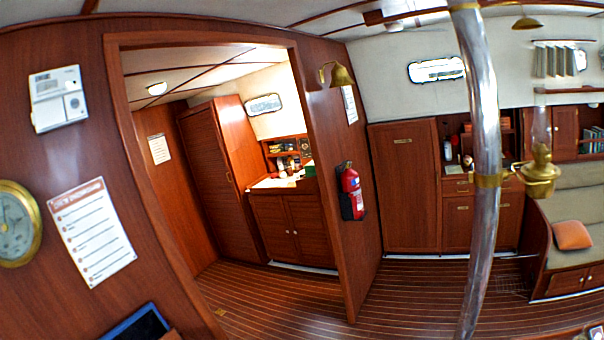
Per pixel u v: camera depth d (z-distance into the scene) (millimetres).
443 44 1499
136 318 444
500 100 1475
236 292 2288
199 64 1378
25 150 298
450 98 1675
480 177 504
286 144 2693
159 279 550
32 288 267
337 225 1433
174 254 590
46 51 320
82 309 356
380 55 1763
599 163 989
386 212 2154
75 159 402
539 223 1172
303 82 1224
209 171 2579
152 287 527
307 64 1300
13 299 217
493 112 444
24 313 229
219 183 2556
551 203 1237
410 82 1759
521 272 1406
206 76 1831
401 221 2108
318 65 1412
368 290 1940
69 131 390
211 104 2248
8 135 261
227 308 2067
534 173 426
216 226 2853
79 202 403
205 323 636
